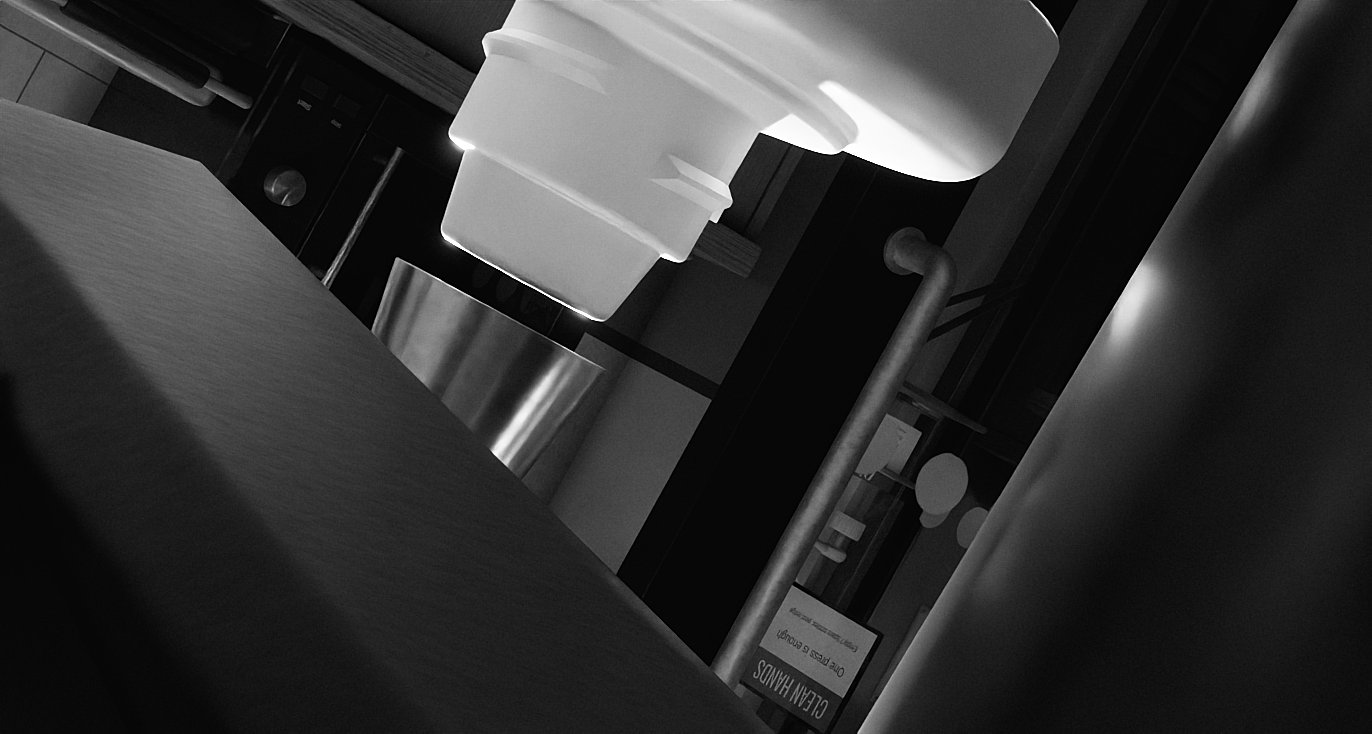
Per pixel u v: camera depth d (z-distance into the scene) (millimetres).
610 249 239
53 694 57
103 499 57
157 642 53
